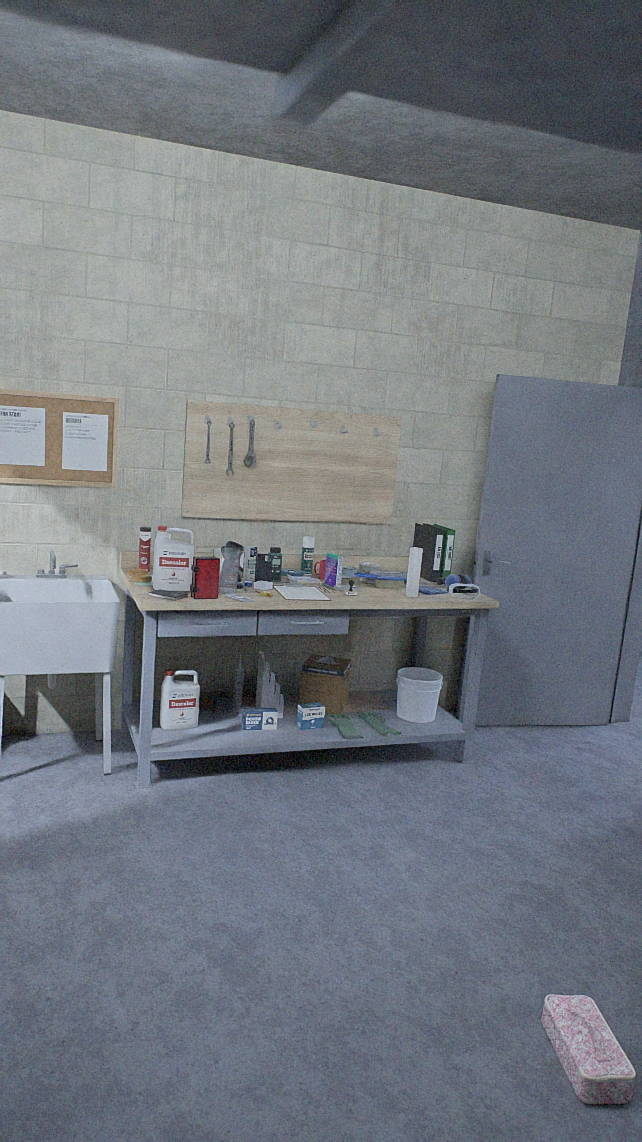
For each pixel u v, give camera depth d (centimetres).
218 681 471.5
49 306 402.2
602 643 512.7
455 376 482.0
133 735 408.8
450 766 444.5
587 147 364.2
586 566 499.4
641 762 471.4
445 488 494.8
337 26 55.3
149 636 378.2
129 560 438.4
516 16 53.3
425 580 472.9
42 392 407.2
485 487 475.6
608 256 499.6
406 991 267.4
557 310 495.5
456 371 481.6
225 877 323.3
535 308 490.3
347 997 262.5
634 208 455.5
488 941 296.8
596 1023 247.0
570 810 404.6
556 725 519.2
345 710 465.9
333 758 442.4
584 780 441.0
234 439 443.8
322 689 458.3
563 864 353.6
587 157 377.4
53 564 401.2
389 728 440.9
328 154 404.3
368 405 467.7
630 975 284.5
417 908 313.2
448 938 296.6
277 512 460.3
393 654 506.2
